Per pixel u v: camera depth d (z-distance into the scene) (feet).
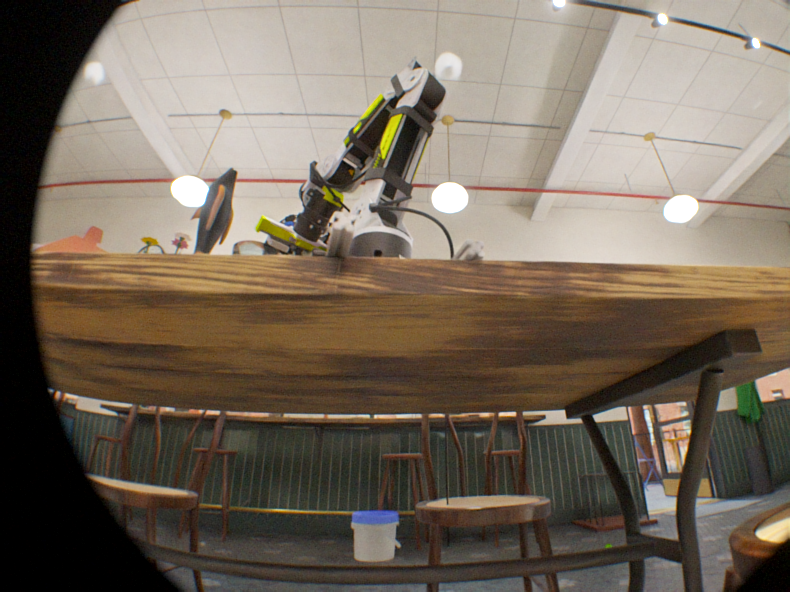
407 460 10.779
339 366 1.960
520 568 1.966
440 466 10.789
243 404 3.117
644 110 11.702
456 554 7.449
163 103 10.561
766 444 11.862
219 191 1.798
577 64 10.280
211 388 2.502
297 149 12.745
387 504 10.137
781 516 1.201
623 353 1.930
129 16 7.896
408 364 1.962
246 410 3.448
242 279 1.161
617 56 9.239
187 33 8.742
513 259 14.625
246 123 11.596
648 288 1.301
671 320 1.503
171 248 13.321
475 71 10.446
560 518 10.344
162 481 9.580
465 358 1.893
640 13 8.106
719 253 15.917
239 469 10.095
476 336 1.584
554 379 2.439
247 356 1.770
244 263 1.189
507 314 1.369
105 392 2.901
